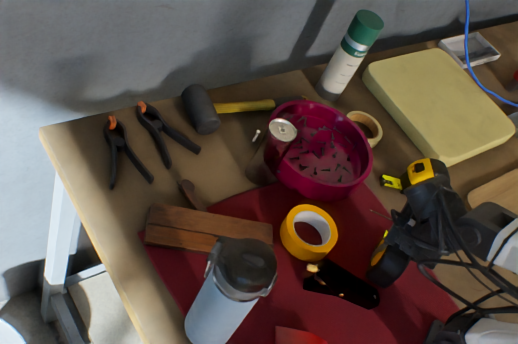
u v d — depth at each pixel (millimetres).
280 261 1099
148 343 926
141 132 1177
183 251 1043
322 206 1218
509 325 911
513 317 1210
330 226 1140
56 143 1093
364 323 1078
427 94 1522
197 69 1324
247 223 1094
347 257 1158
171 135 1186
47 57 1044
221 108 1247
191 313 899
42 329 1714
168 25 1152
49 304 1623
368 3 1502
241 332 986
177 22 1159
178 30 1180
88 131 1134
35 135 1199
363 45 1295
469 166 1464
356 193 1273
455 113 1512
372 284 1139
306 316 1046
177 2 1113
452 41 1802
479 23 2014
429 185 909
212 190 1148
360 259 1166
